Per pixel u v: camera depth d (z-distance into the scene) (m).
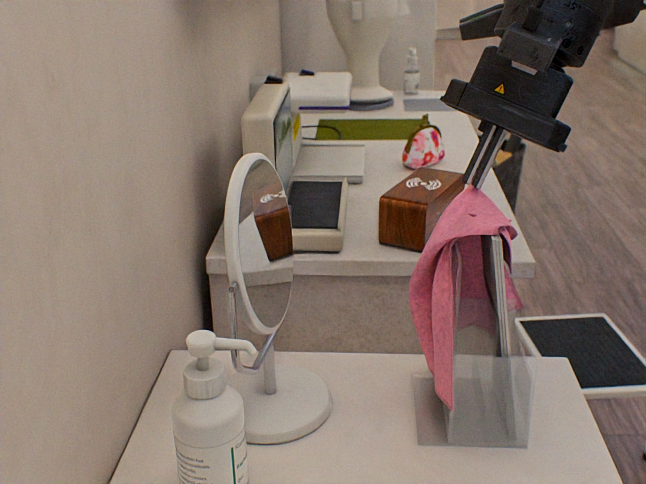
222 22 1.174
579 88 5.873
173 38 0.885
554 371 0.821
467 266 0.769
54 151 0.555
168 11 0.863
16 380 0.500
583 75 6.317
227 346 0.575
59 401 0.569
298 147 1.346
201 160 1.035
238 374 0.802
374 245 1.015
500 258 0.634
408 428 0.734
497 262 0.637
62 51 0.569
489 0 8.410
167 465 0.691
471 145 1.437
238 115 1.322
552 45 0.584
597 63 6.779
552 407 0.762
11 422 0.494
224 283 1.017
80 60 0.604
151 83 0.797
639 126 4.836
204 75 1.050
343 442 0.716
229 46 1.233
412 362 0.841
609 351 2.004
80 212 0.605
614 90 5.784
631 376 1.899
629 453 1.961
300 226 0.996
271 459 0.696
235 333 0.622
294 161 1.277
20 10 0.501
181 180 0.926
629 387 1.861
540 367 0.828
